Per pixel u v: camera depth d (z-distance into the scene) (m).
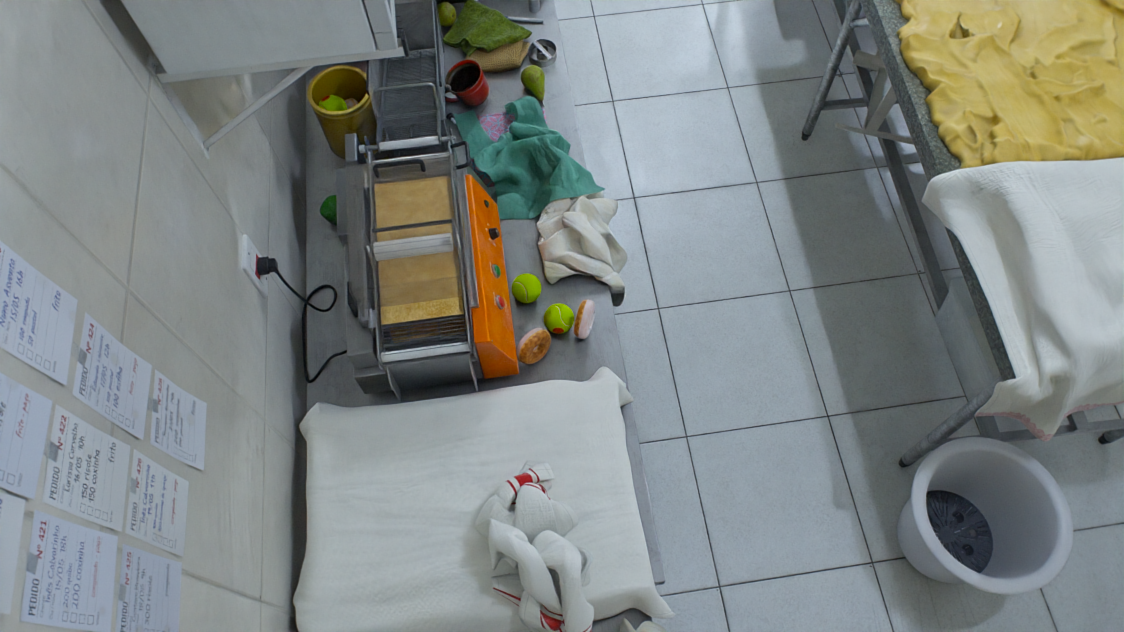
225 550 1.244
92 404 0.923
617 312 2.672
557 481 1.540
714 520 2.369
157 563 1.023
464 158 2.009
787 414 2.513
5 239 0.806
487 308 1.589
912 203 2.609
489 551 1.483
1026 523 2.155
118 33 1.117
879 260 2.758
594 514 1.511
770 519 2.370
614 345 1.783
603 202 1.894
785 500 2.395
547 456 1.562
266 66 1.230
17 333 0.804
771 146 2.974
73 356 0.898
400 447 1.569
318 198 1.957
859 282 2.720
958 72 1.974
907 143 2.979
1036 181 1.749
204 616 1.140
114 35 1.104
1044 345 1.639
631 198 2.872
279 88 1.280
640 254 2.770
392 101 1.892
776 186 2.894
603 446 1.575
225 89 1.535
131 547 0.966
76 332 0.911
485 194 1.778
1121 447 2.465
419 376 1.620
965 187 1.822
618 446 1.578
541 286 1.849
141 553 0.988
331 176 1.986
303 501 1.676
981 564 2.262
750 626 2.240
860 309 2.675
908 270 2.741
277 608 1.437
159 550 1.035
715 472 2.432
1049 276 1.649
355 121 1.888
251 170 1.628
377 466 1.554
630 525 1.510
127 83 1.124
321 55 1.201
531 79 2.062
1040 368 1.623
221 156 1.463
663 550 2.331
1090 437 2.479
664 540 2.344
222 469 1.275
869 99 2.800
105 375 0.960
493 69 2.115
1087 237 1.659
